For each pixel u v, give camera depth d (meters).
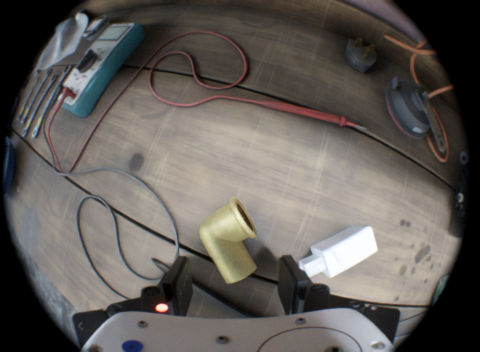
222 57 0.267
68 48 0.326
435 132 0.170
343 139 0.233
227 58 0.266
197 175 0.237
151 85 0.263
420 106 0.183
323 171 0.228
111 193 0.241
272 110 0.246
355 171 0.225
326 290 0.089
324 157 0.231
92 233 0.232
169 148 0.245
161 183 0.238
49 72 0.311
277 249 0.216
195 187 0.235
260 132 0.241
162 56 0.272
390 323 0.054
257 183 0.231
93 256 0.226
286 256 0.129
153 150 0.247
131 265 0.222
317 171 0.229
